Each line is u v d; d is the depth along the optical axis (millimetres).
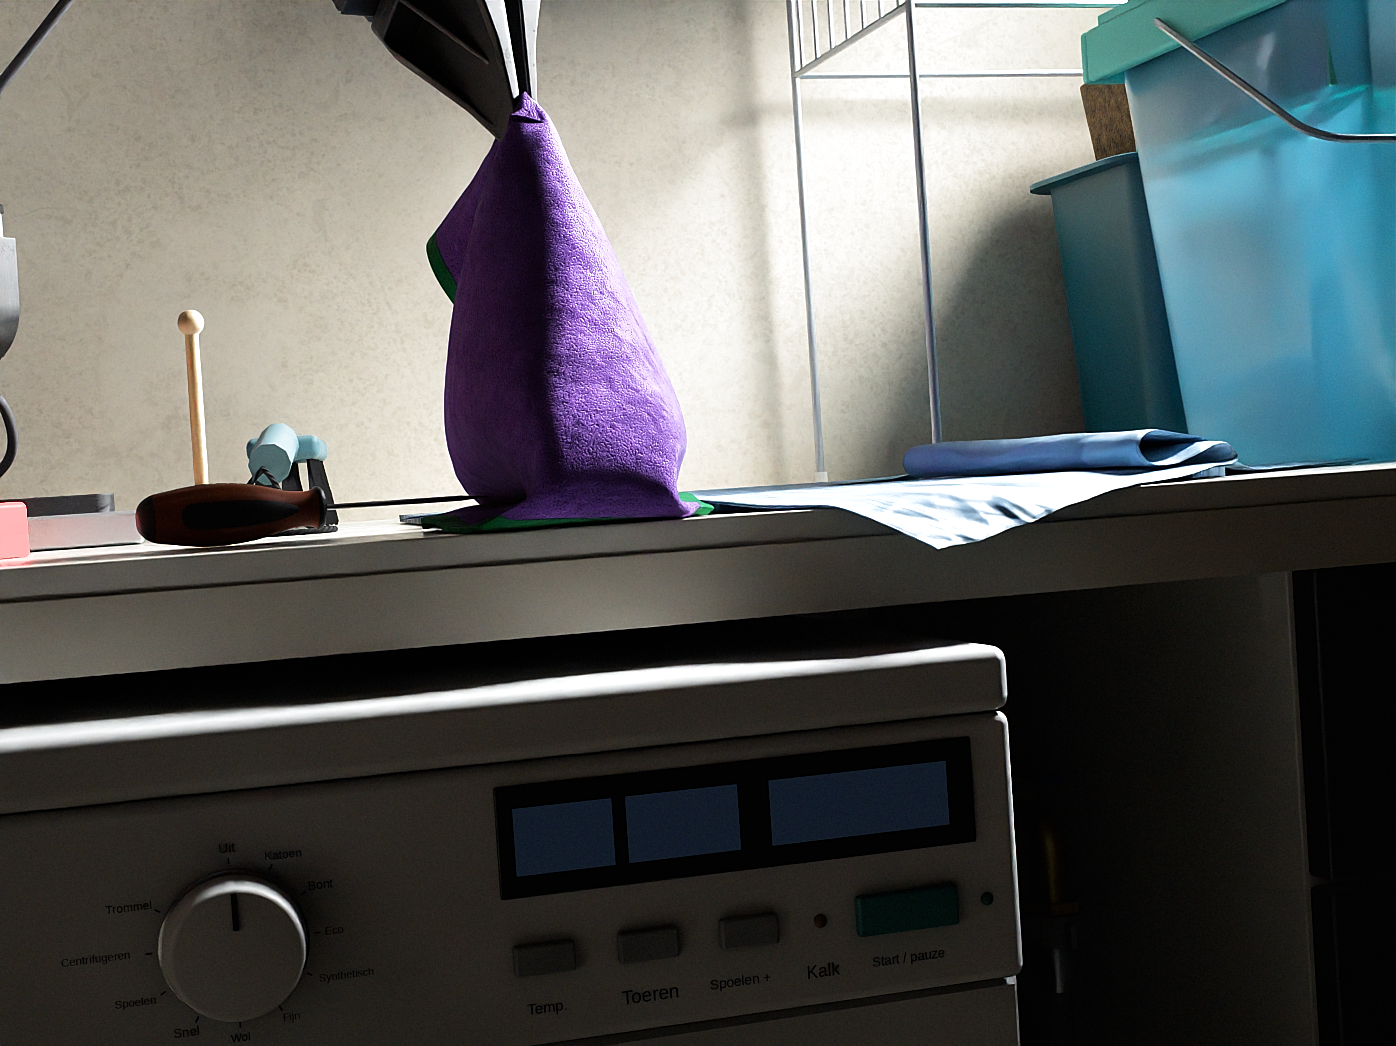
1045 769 1151
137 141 1293
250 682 820
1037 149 1468
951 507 802
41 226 1277
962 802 762
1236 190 1097
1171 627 1003
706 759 735
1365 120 1018
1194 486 844
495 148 857
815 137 1420
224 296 1308
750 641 857
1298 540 856
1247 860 950
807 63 1418
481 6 835
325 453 1264
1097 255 1347
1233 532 848
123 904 679
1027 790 1110
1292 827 912
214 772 685
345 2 857
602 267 819
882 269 1435
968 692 762
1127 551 834
